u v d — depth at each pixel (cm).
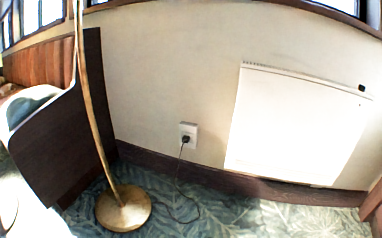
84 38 65.7
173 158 91.0
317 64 49.1
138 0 58.4
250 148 63.4
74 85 67.3
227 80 64.6
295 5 41.4
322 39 44.6
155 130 88.3
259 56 56.4
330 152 51.3
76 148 73.8
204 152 83.3
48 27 83.3
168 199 82.8
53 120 58.9
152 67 73.3
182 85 72.1
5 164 78.5
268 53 54.7
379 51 34.1
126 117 92.1
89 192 80.0
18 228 43.6
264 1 46.3
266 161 63.3
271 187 76.8
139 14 64.1
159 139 90.0
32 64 87.1
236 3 50.8
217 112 71.8
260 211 75.1
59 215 61.8
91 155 84.8
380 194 43.7
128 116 91.2
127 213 70.0
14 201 55.3
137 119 89.6
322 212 66.9
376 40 33.1
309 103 48.3
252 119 58.3
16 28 117.6
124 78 81.2
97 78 80.6
